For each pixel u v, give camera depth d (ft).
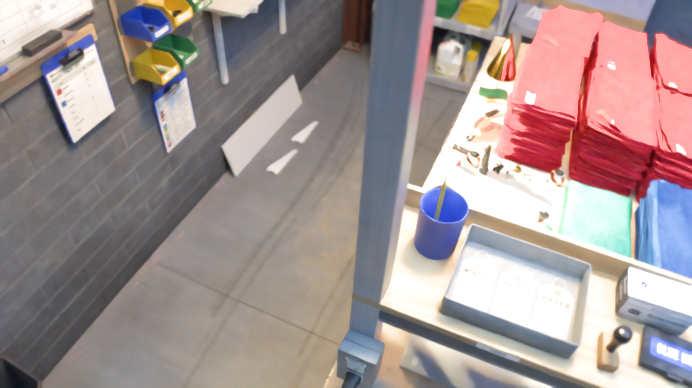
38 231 5.595
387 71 1.677
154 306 7.272
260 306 7.321
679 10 15.477
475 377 3.409
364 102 10.956
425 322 2.564
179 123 7.450
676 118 4.693
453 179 4.890
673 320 2.412
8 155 4.892
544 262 2.778
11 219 5.170
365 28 12.311
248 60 8.734
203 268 7.781
